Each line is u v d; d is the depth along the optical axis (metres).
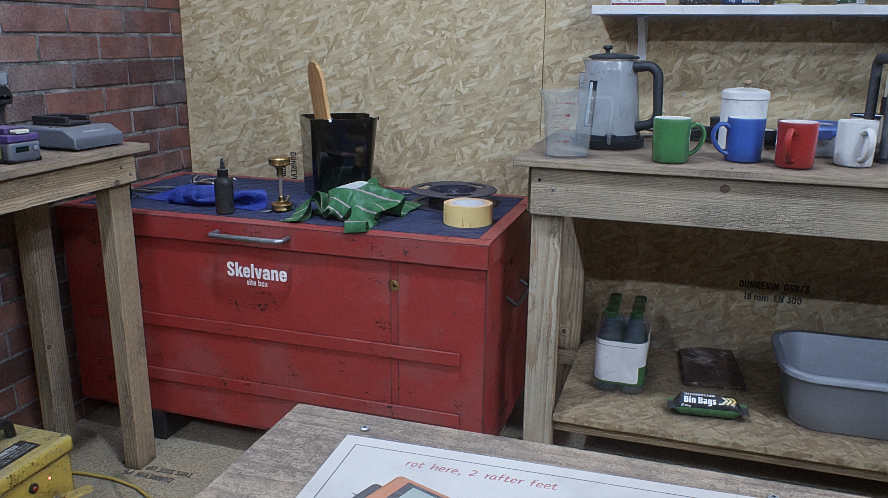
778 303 2.234
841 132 1.656
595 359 2.045
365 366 1.943
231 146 2.656
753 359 2.296
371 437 0.629
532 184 1.757
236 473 0.576
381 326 1.900
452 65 2.350
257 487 0.559
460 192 2.222
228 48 2.566
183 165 2.681
